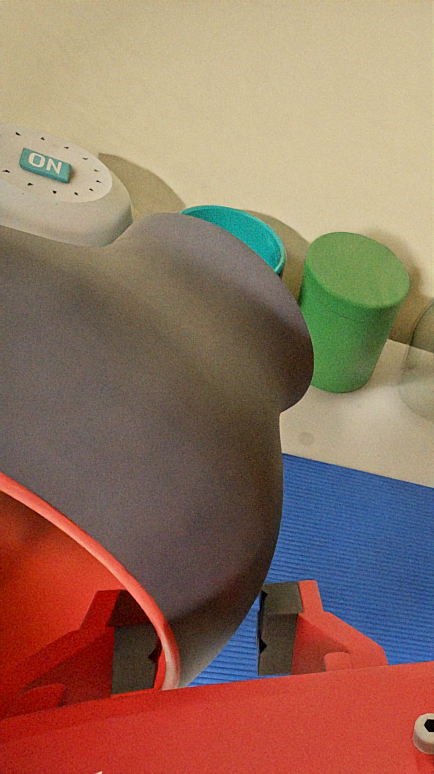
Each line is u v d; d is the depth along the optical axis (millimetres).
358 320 410
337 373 461
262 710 93
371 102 398
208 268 155
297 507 410
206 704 92
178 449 102
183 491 102
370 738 91
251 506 120
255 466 123
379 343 450
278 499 138
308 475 428
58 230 361
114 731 86
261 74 389
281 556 387
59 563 181
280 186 453
